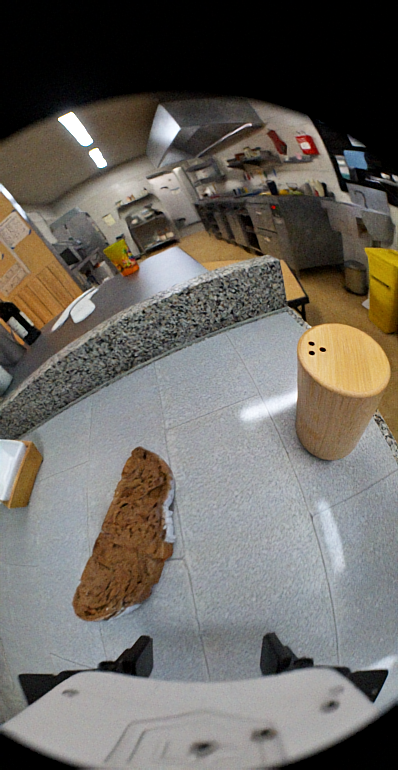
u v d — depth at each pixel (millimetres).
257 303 242
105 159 1454
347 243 1075
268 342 229
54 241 2566
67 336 519
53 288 1374
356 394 84
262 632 109
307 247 1263
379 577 89
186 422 222
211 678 98
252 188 1620
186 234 4192
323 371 96
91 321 492
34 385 285
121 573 161
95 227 2799
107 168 1970
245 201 1307
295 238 1204
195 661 111
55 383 293
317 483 147
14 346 652
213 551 156
